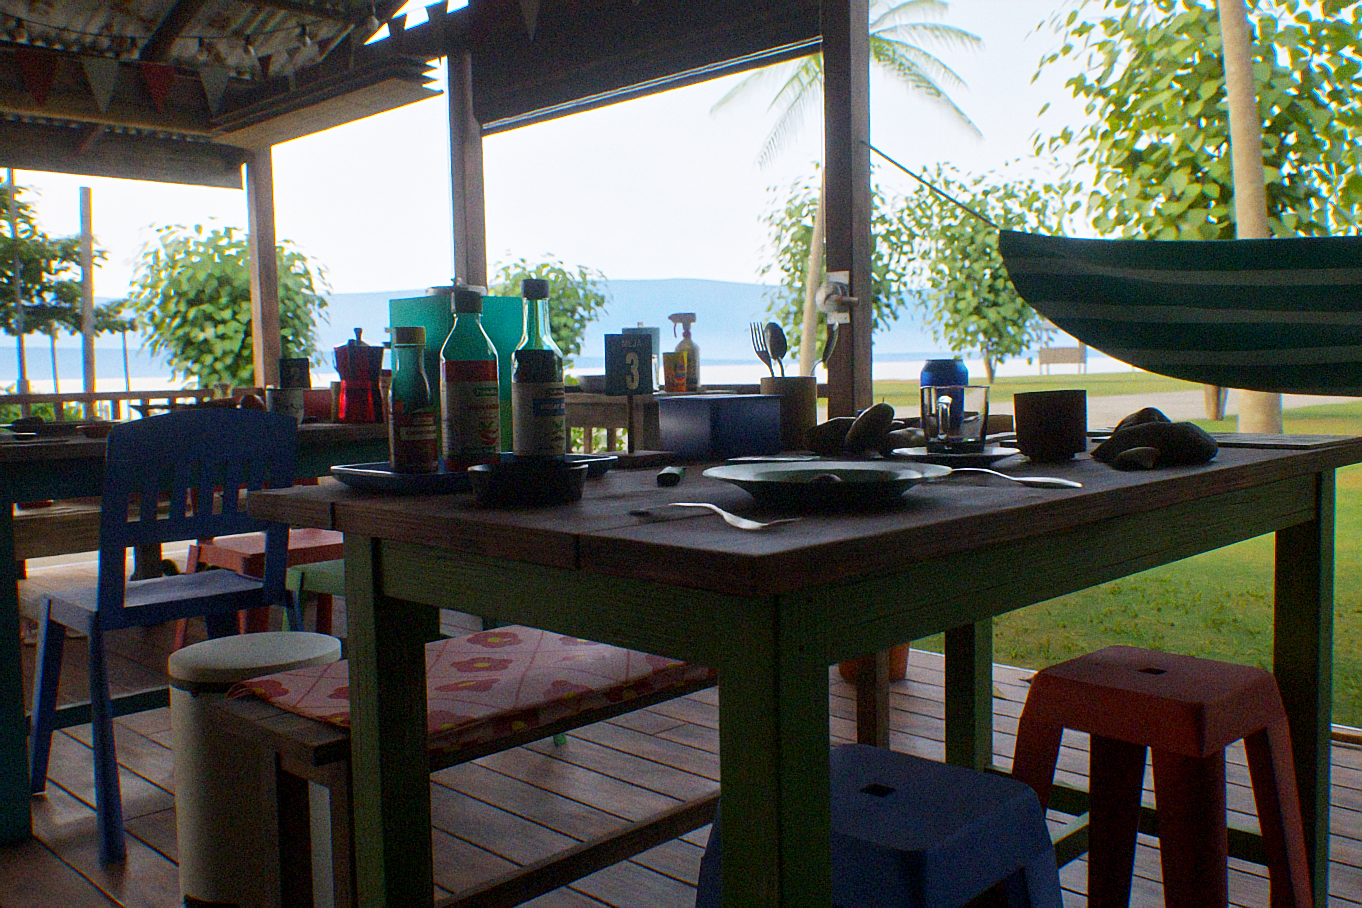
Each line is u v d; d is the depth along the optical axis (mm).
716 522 927
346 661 1724
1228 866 2049
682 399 1562
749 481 1001
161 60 5942
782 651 861
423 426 1241
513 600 1083
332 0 5776
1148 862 2072
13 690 2257
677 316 3858
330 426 2757
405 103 5049
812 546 801
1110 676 1562
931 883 1016
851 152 3495
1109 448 1376
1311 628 1678
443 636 3253
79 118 5509
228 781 1808
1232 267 2719
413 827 1284
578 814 2350
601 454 1480
